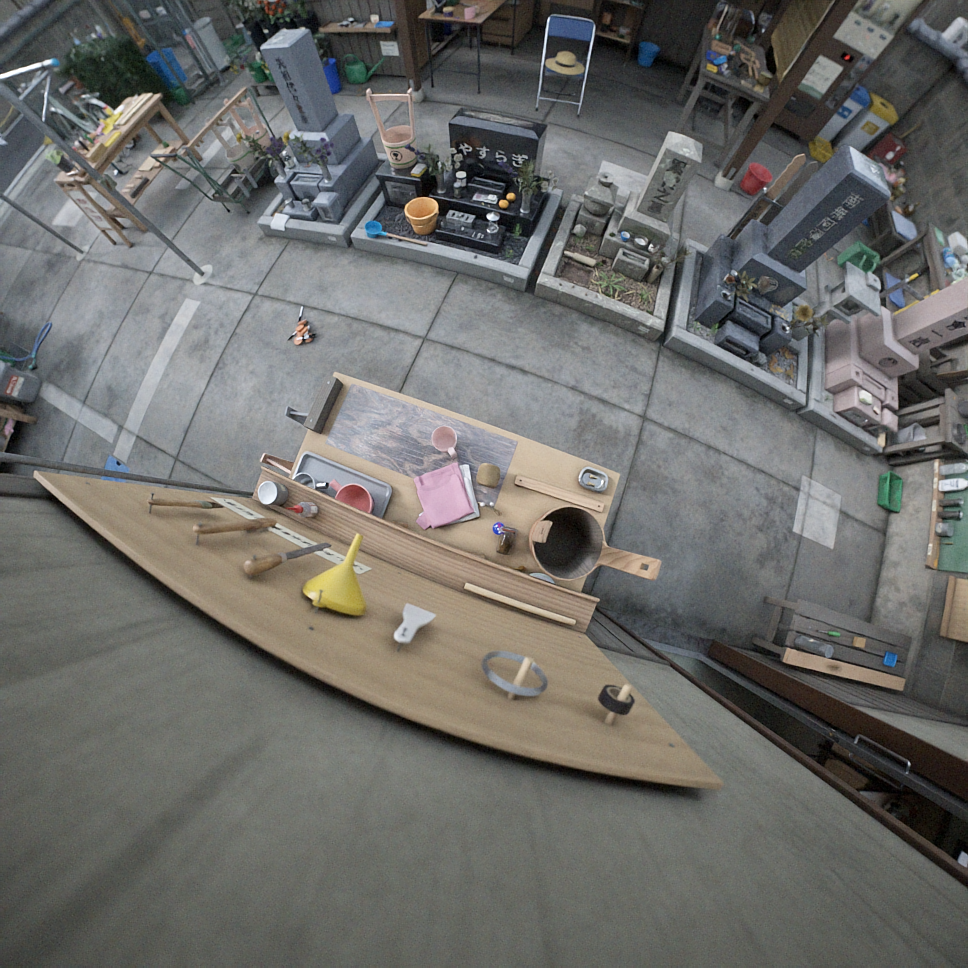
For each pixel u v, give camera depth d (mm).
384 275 2293
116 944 68
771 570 1972
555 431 2116
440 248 2145
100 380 2217
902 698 1318
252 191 2487
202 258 2374
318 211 2231
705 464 2083
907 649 1524
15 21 1712
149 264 2394
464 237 2097
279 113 2698
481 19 1968
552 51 2857
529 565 1225
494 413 2134
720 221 2407
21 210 1763
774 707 1818
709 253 2061
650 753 370
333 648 406
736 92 1833
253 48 3053
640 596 1966
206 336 2248
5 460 529
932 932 122
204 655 310
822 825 275
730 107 2408
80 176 1699
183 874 110
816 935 138
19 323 2365
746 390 2162
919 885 171
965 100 1422
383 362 2189
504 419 2128
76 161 1108
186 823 138
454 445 1214
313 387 2168
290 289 2291
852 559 1966
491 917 149
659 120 2635
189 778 168
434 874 174
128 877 94
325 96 1644
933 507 1573
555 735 373
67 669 184
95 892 80
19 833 81
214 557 493
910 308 1464
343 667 372
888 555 1918
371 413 1308
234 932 96
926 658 1385
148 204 2538
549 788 311
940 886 166
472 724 350
